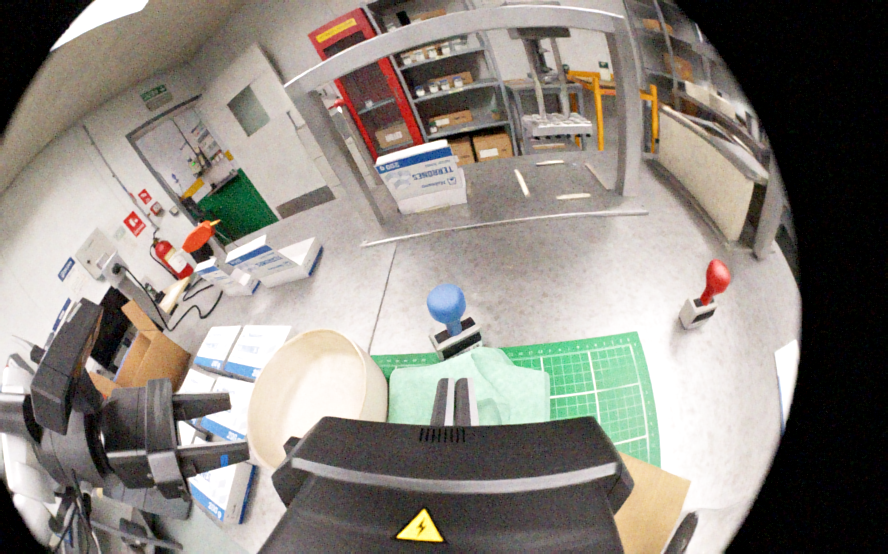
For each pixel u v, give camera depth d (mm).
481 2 943
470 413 94
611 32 87
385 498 51
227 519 196
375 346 308
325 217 613
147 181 1492
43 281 637
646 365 152
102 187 1073
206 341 438
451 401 106
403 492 52
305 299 427
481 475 51
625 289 206
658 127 1078
